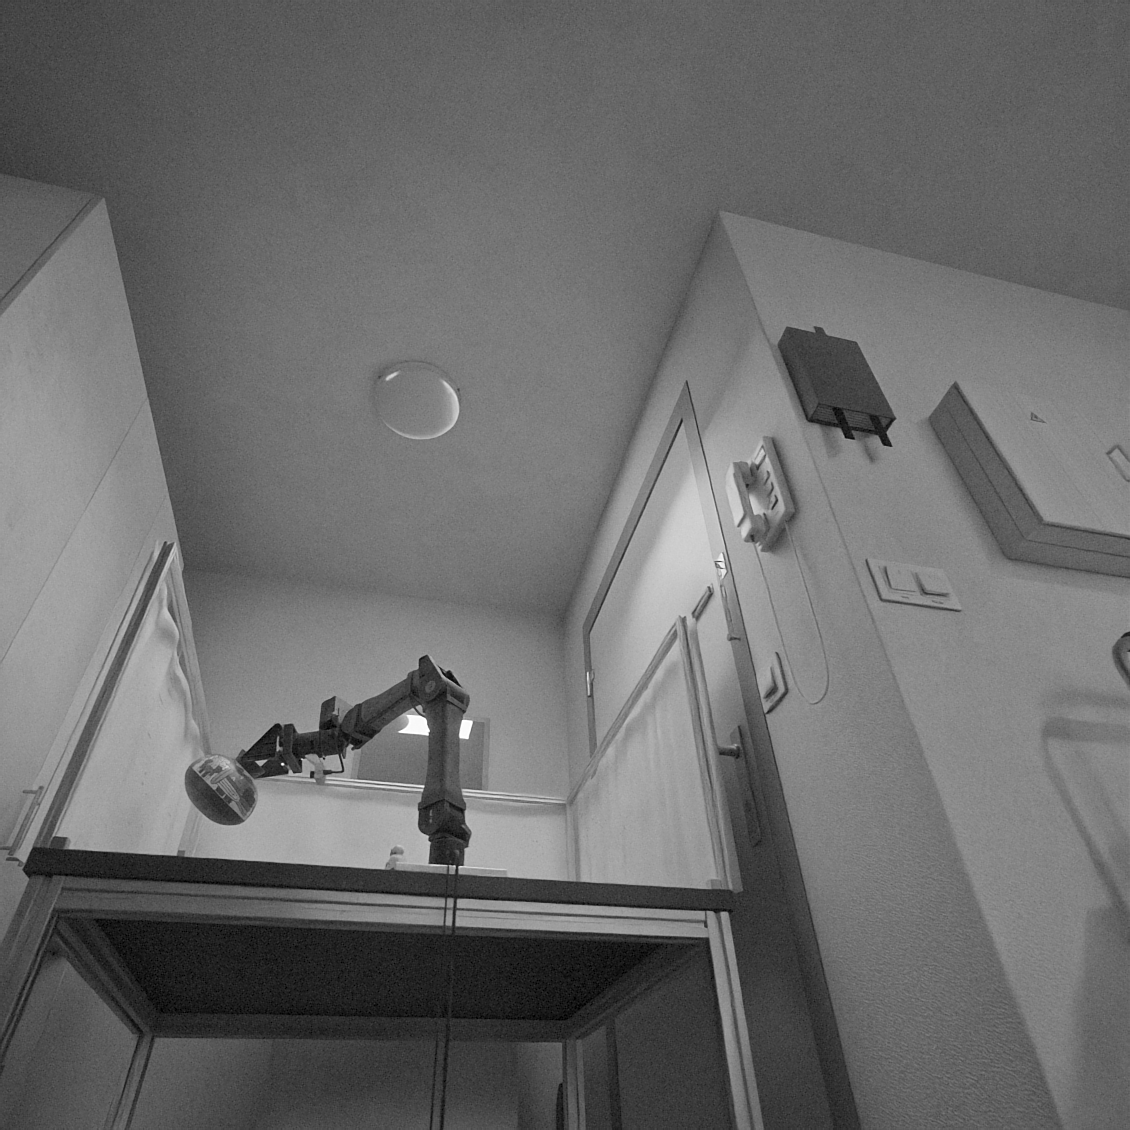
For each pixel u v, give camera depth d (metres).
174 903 1.039
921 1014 0.926
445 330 2.301
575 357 2.388
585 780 2.189
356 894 1.108
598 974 1.538
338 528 2.938
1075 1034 0.788
